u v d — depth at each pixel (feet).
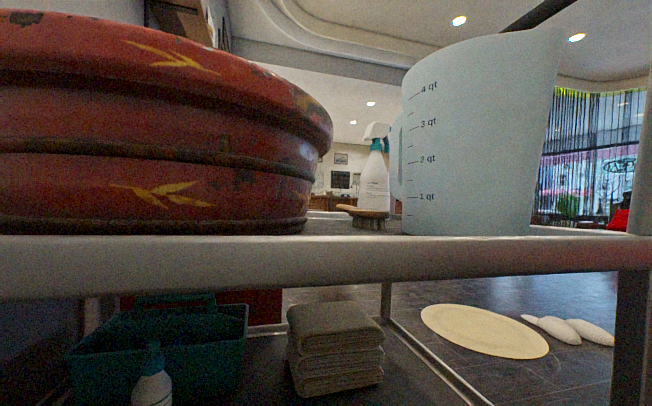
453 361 2.914
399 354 2.022
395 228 1.530
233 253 0.466
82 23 0.533
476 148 0.908
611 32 10.111
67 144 0.611
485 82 0.886
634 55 11.516
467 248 0.601
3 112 0.610
